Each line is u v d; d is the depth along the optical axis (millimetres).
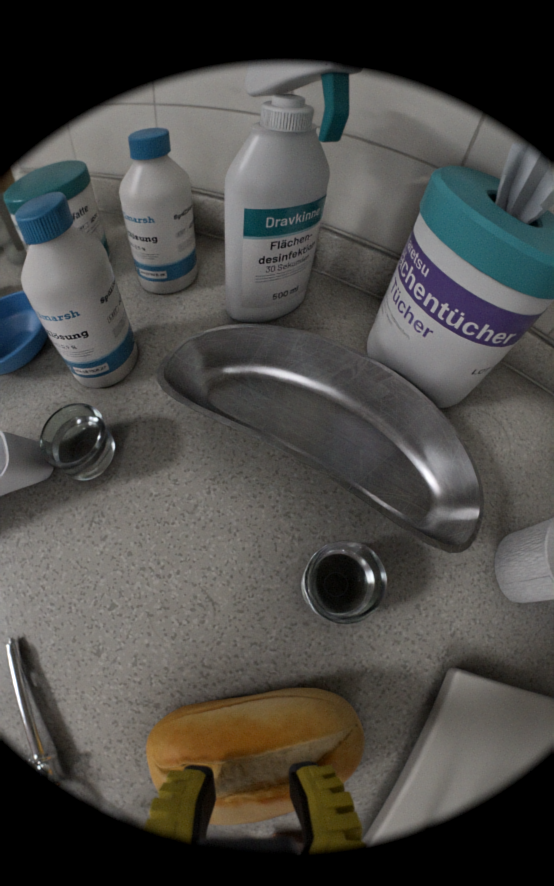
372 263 317
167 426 265
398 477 267
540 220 164
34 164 340
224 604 220
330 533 247
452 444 246
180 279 309
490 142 176
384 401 272
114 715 181
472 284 179
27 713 160
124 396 271
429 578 240
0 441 197
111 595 213
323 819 89
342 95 130
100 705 182
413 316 229
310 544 242
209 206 329
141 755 172
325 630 220
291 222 223
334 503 255
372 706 201
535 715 182
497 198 161
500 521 264
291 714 158
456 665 216
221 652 208
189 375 265
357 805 170
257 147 172
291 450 223
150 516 237
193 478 251
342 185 266
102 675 191
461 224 157
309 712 159
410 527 211
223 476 255
